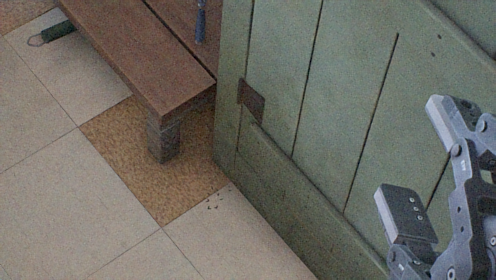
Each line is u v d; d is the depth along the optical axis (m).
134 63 1.565
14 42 1.780
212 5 1.632
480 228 0.420
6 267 1.564
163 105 1.529
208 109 1.734
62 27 1.721
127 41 1.585
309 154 1.377
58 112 1.712
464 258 0.414
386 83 1.128
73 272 1.567
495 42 0.940
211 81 1.557
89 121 1.708
